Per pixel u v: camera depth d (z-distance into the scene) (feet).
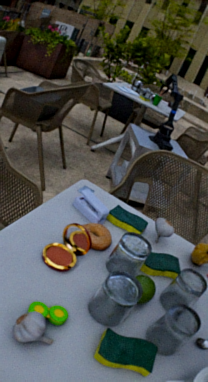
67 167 8.580
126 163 8.366
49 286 1.792
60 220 2.431
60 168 8.364
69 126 11.547
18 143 8.645
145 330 1.749
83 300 1.801
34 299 1.653
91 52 37.410
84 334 1.566
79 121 12.544
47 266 1.937
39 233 2.190
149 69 13.913
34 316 1.354
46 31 17.194
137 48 13.803
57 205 2.593
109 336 1.521
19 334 1.295
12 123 9.716
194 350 1.702
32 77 16.442
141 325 1.778
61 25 28.912
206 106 43.386
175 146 8.111
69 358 1.380
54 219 2.410
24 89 6.935
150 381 1.392
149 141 7.466
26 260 1.903
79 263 2.088
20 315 1.508
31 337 1.296
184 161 4.598
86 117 13.422
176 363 1.564
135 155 7.048
